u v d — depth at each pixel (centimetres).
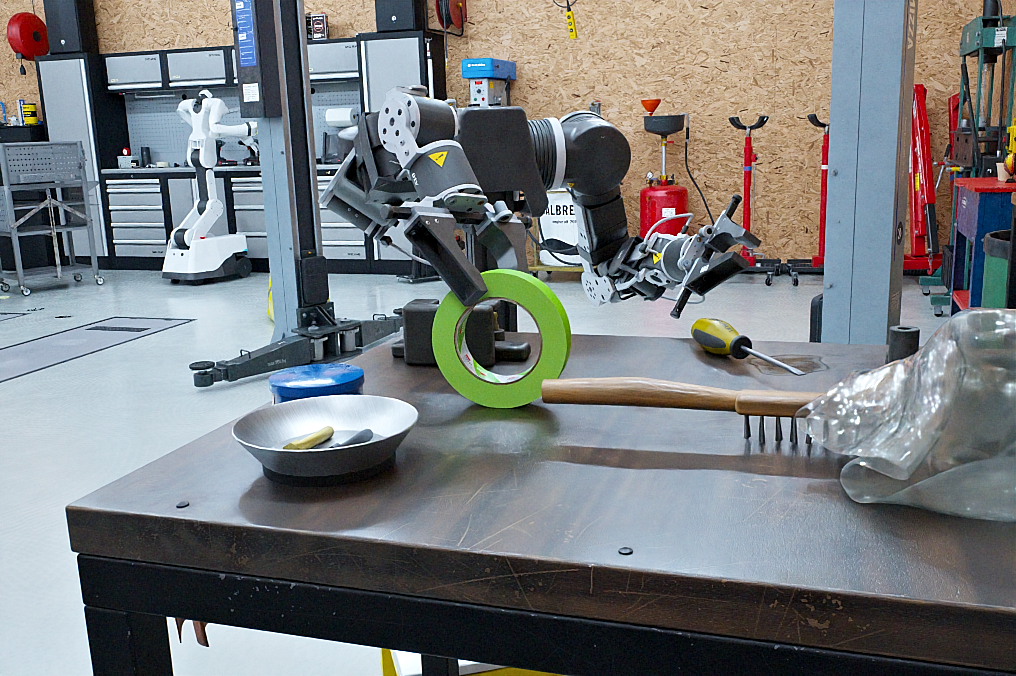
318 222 516.4
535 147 131.7
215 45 877.3
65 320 659.7
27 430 409.8
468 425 81.3
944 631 49.6
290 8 488.7
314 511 63.8
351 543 59.7
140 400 451.3
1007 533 57.1
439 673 127.4
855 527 58.6
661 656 54.9
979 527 58.1
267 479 70.0
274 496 66.7
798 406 72.0
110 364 525.8
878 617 50.5
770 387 89.9
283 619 62.6
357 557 59.7
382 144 90.8
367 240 822.2
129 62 876.1
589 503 63.7
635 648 55.3
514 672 136.5
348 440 71.4
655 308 635.2
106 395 462.1
